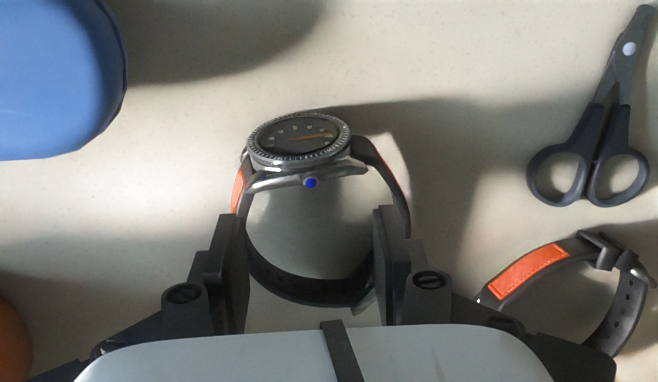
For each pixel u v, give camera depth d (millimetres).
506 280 289
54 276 278
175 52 244
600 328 320
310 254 290
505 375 119
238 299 187
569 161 286
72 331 292
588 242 296
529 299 317
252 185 231
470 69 261
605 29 261
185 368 125
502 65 262
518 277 286
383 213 198
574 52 264
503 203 291
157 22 238
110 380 123
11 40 183
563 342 151
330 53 251
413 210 286
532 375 120
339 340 129
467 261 302
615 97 275
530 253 294
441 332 134
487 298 291
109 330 294
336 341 129
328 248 290
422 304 155
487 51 259
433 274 170
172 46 243
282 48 248
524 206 293
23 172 257
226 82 251
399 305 168
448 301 156
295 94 257
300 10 243
